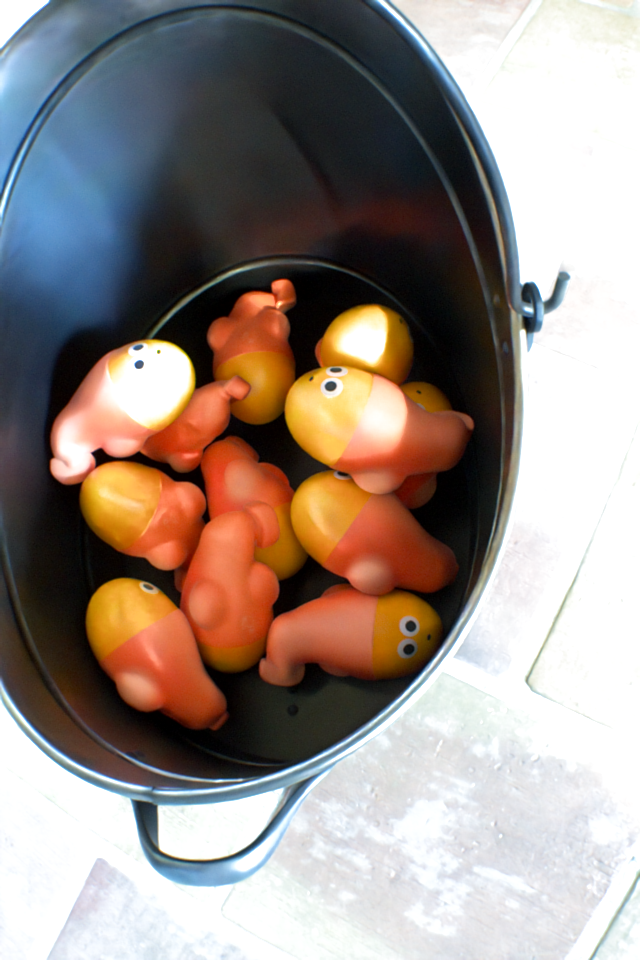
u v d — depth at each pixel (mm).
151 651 453
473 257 404
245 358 546
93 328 536
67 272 496
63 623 472
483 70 748
